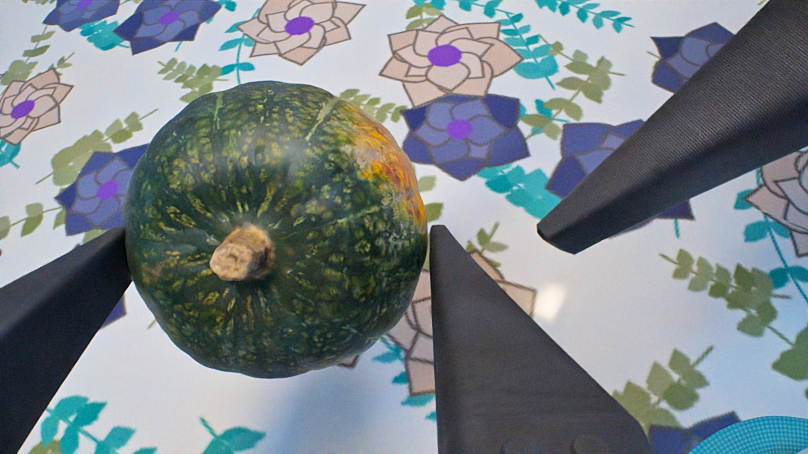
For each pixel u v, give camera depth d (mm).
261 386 233
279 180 121
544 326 236
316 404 227
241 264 113
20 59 380
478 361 89
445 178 284
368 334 135
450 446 75
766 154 88
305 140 123
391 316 137
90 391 238
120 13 396
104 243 134
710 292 237
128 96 343
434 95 316
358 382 231
